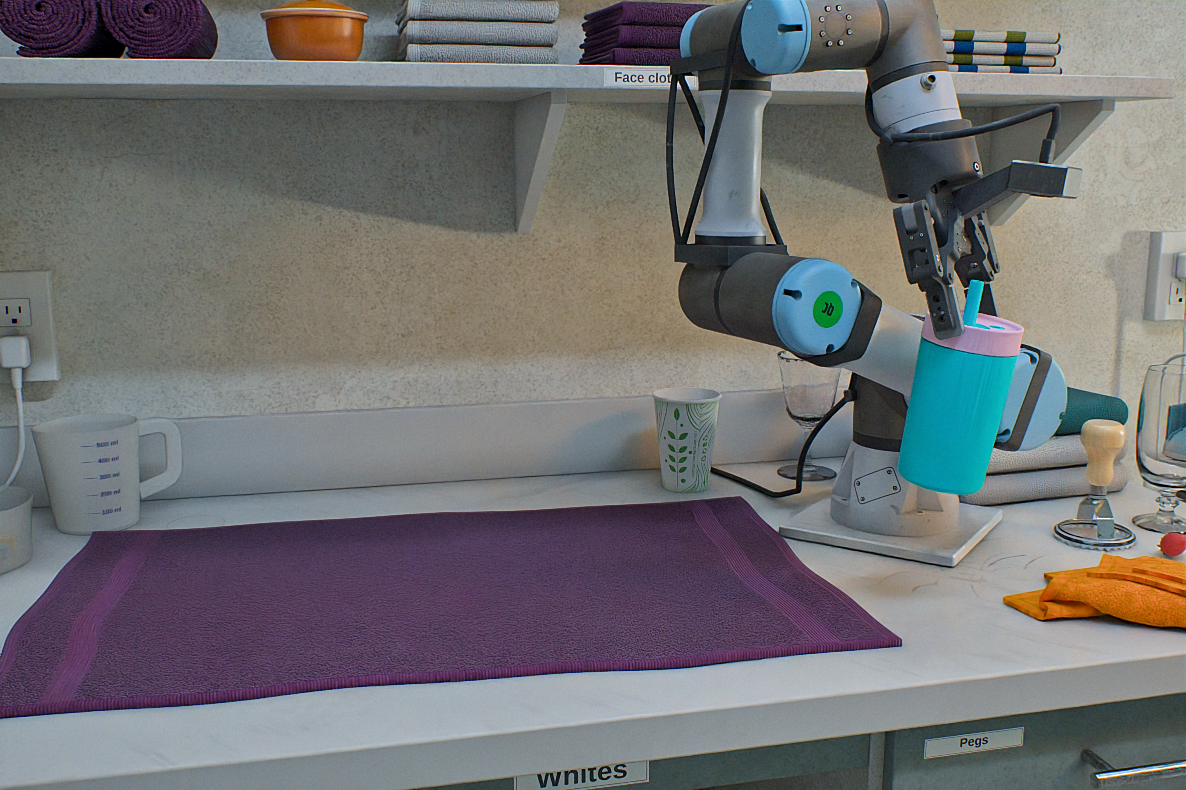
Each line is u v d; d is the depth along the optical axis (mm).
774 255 958
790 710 828
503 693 835
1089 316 1561
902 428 1139
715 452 1451
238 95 1179
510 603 992
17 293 1229
